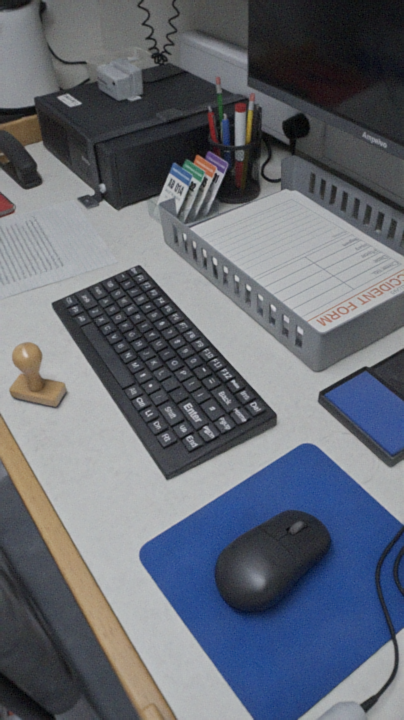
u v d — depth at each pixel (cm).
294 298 76.4
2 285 84.1
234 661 46.9
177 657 47.6
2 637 44.6
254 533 51.3
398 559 52.1
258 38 81.6
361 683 45.7
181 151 97.6
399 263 81.0
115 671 47.3
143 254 88.4
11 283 84.4
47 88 124.0
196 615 49.7
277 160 108.4
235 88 111.8
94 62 138.8
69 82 141.7
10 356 73.7
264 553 49.4
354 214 94.3
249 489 58.3
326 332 65.1
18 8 113.1
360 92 70.6
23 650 47.7
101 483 59.9
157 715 43.2
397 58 64.2
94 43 159.1
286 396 67.4
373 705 43.3
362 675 46.1
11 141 105.2
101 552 54.5
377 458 60.9
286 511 54.0
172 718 44.4
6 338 76.1
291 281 78.9
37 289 83.2
